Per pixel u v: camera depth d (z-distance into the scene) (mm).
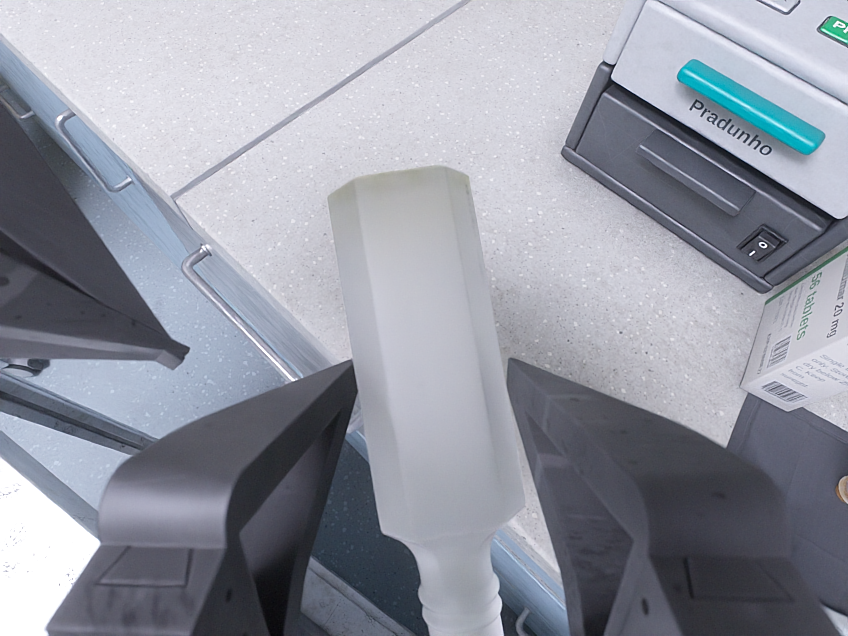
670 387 351
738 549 67
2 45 732
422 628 1058
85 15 491
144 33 483
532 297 377
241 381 1269
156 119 438
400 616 1066
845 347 274
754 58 281
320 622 928
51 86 476
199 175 415
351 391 139
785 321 338
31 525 337
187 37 483
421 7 514
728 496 68
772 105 284
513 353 358
